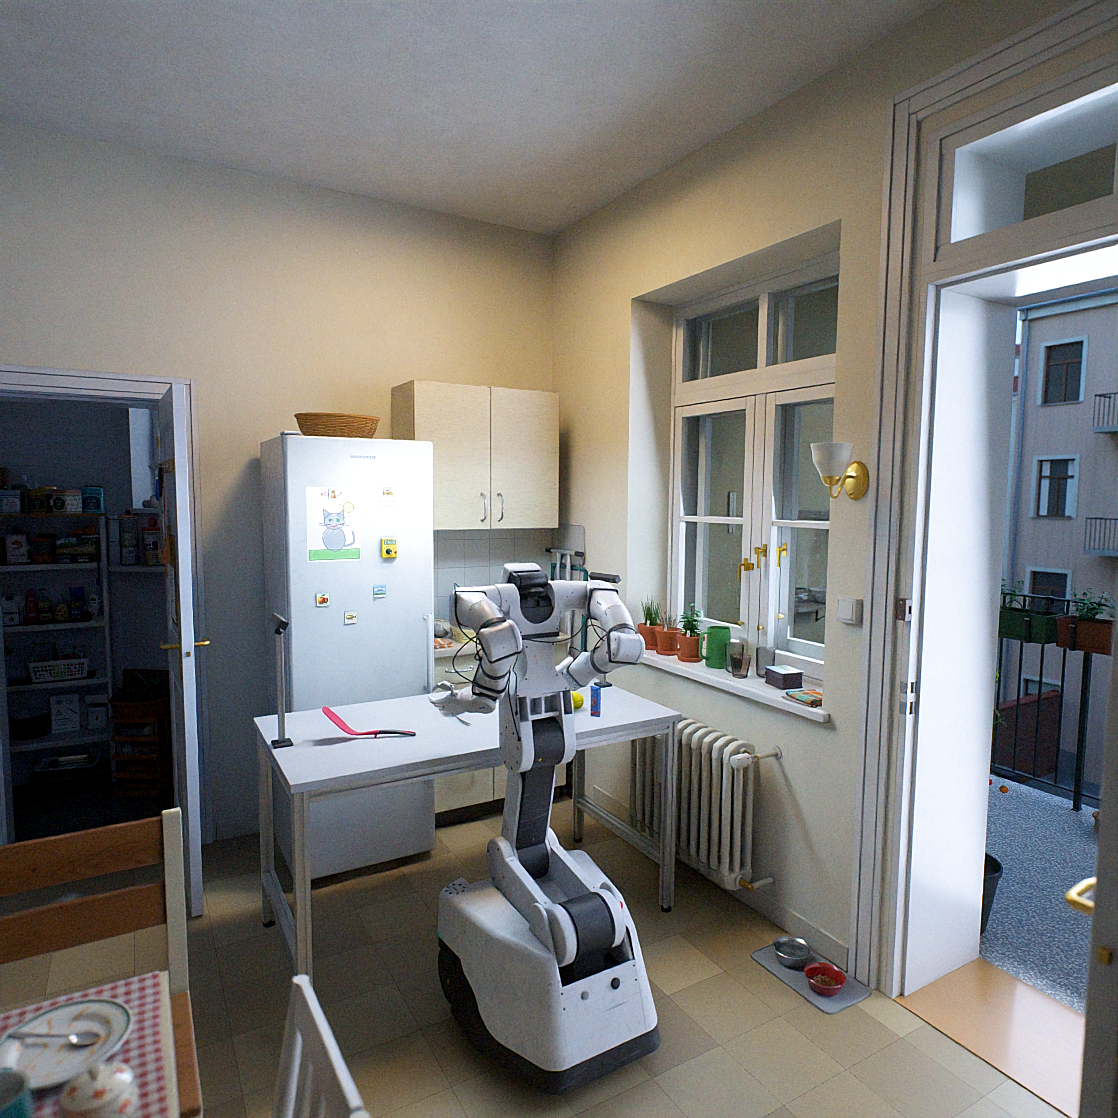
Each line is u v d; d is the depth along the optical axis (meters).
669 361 3.631
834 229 2.562
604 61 2.435
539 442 3.763
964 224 2.246
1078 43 1.825
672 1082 2.054
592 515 3.852
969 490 2.368
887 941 2.407
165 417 2.915
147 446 4.317
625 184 3.400
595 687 2.765
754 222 2.794
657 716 2.787
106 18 2.235
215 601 3.374
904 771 2.335
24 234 2.919
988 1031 2.253
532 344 4.078
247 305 3.343
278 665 2.404
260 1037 2.210
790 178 2.637
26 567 3.822
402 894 3.003
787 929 2.761
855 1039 2.222
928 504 2.275
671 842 2.872
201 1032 2.228
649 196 3.340
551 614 2.301
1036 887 3.098
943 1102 1.993
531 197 3.558
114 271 3.079
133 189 3.090
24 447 3.974
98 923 1.688
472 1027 2.117
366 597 3.037
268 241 3.365
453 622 2.132
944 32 2.130
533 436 3.743
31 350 2.960
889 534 2.329
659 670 3.406
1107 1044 0.975
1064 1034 2.243
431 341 3.787
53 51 2.406
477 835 3.526
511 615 2.223
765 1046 2.191
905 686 2.316
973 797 2.522
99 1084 0.977
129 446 4.172
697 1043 2.200
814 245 2.727
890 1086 2.046
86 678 4.002
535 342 4.086
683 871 3.205
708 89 2.598
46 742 3.900
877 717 2.386
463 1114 1.942
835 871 2.578
